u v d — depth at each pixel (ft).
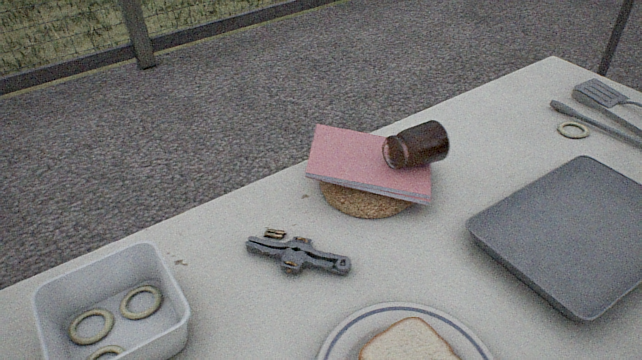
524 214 2.904
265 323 2.411
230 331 2.383
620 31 6.092
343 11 11.881
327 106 8.594
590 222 2.836
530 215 2.896
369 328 2.319
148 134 8.113
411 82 9.141
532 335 2.313
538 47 10.071
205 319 2.440
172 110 8.664
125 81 9.540
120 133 8.163
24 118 8.625
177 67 9.918
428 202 2.853
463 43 10.326
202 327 2.406
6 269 5.979
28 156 7.753
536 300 2.461
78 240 6.313
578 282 2.516
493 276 2.584
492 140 3.504
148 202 6.828
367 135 3.266
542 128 3.597
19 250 6.213
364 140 3.212
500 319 2.384
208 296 2.546
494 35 10.575
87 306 2.488
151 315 2.457
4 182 7.272
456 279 2.577
